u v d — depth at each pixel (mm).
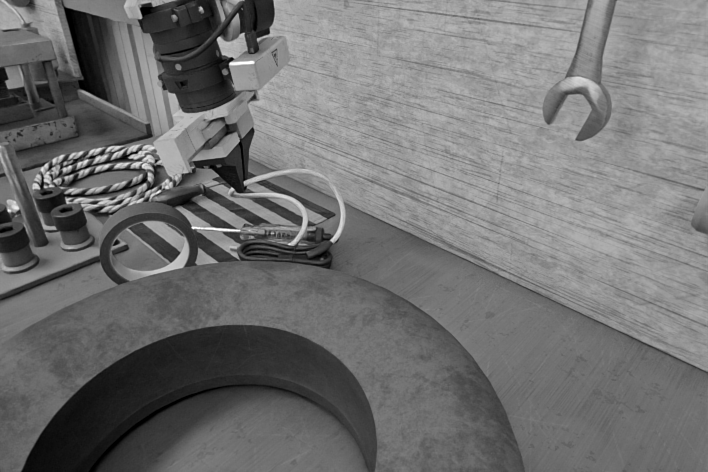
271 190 759
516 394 432
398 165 625
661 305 461
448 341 359
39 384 326
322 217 690
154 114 1345
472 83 511
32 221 588
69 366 341
